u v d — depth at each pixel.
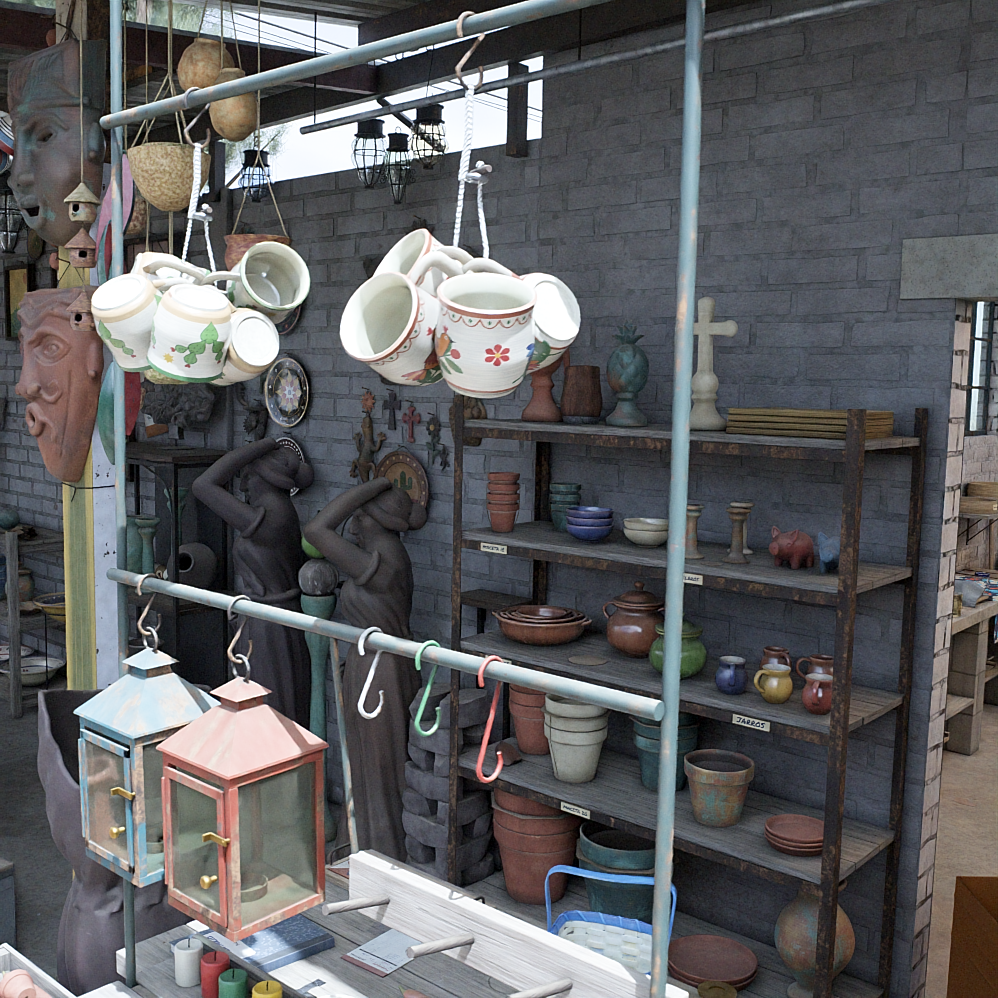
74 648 3.087
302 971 1.869
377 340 1.010
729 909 3.547
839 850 2.816
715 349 3.449
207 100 1.227
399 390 4.389
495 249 4.012
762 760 3.433
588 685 0.931
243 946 1.911
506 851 3.674
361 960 1.905
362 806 4.043
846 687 2.756
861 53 3.079
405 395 4.366
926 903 3.216
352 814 1.188
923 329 3.018
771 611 3.380
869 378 3.128
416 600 4.401
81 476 2.996
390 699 3.971
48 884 3.991
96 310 1.211
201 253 5.210
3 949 2.823
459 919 1.088
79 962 2.669
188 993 1.489
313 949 1.923
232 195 5.020
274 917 1.247
